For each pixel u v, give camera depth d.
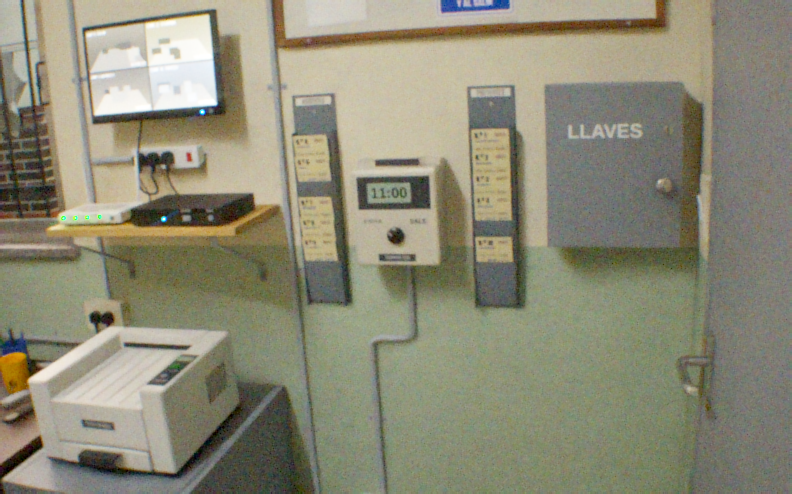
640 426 1.802
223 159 1.889
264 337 1.998
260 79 1.808
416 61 1.703
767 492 0.791
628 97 1.522
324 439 2.038
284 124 1.823
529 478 1.916
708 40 1.440
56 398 1.577
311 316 1.945
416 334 1.885
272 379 2.028
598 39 1.590
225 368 1.793
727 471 1.029
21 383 1.962
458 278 1.818
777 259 0.794
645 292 1.712
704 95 1.522
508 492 1.943
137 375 1.685
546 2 1.584
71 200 2.042
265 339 1.999
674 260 1.676
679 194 1.548
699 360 1.208
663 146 1.530
